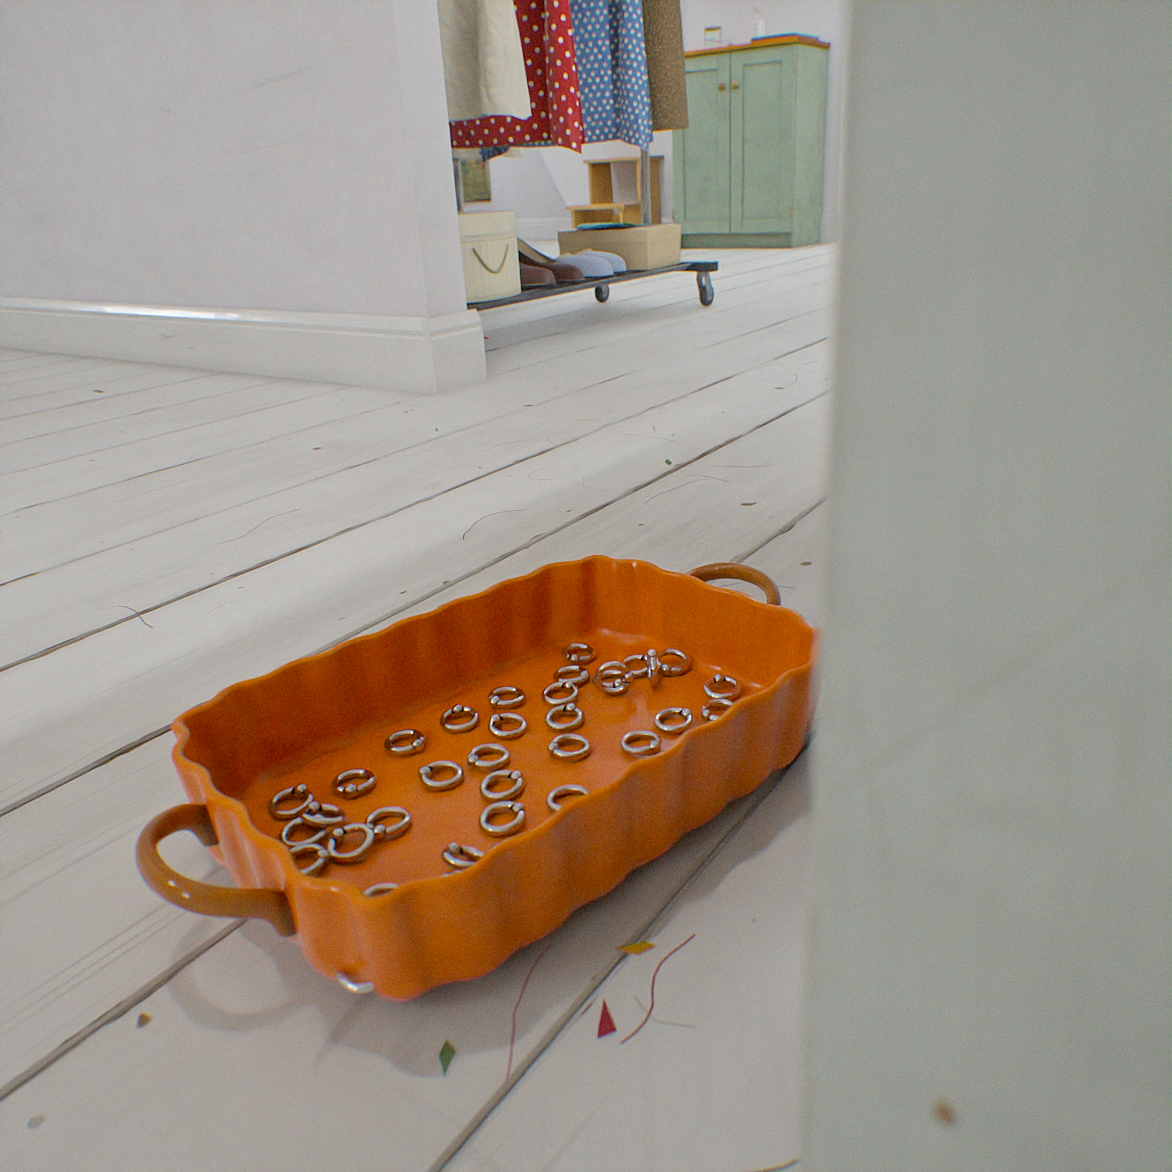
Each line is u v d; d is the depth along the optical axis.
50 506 1.179
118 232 2.123
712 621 0.668
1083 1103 0.131
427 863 0.501
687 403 1.535
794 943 0.453
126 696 0.715
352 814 0.544
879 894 0.139
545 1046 0.410
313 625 0.816
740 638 0.655
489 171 6.094
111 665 0.764
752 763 0.536
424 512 1.086
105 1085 0.400
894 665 0.125
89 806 0.586
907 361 0.111
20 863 0.538
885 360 0.112
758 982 0.433
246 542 1.020
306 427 1.511
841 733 0.133
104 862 0.535
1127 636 0.107
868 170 0.106
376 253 1.695
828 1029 0.153
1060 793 0.118
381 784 0.570
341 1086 0.394
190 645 0.791
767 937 0.458
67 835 0.560
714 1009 0.420
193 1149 0.371
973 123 0.099
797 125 4.210
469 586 0.879
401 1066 0.401
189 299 2.055
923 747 0.126
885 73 0.102
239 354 1.990
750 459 1.220
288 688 0.584
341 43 1.581
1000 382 0.106
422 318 1.676
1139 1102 0.126
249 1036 0.419
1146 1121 0.126
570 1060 0.399
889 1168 0.156
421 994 0.423
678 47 2.166
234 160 1.826
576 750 0.594
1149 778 0.111
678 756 0.479
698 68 4.335
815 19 4.322
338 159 1.672
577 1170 0.355
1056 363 0.102
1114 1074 0.126
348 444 1.395
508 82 1.755
